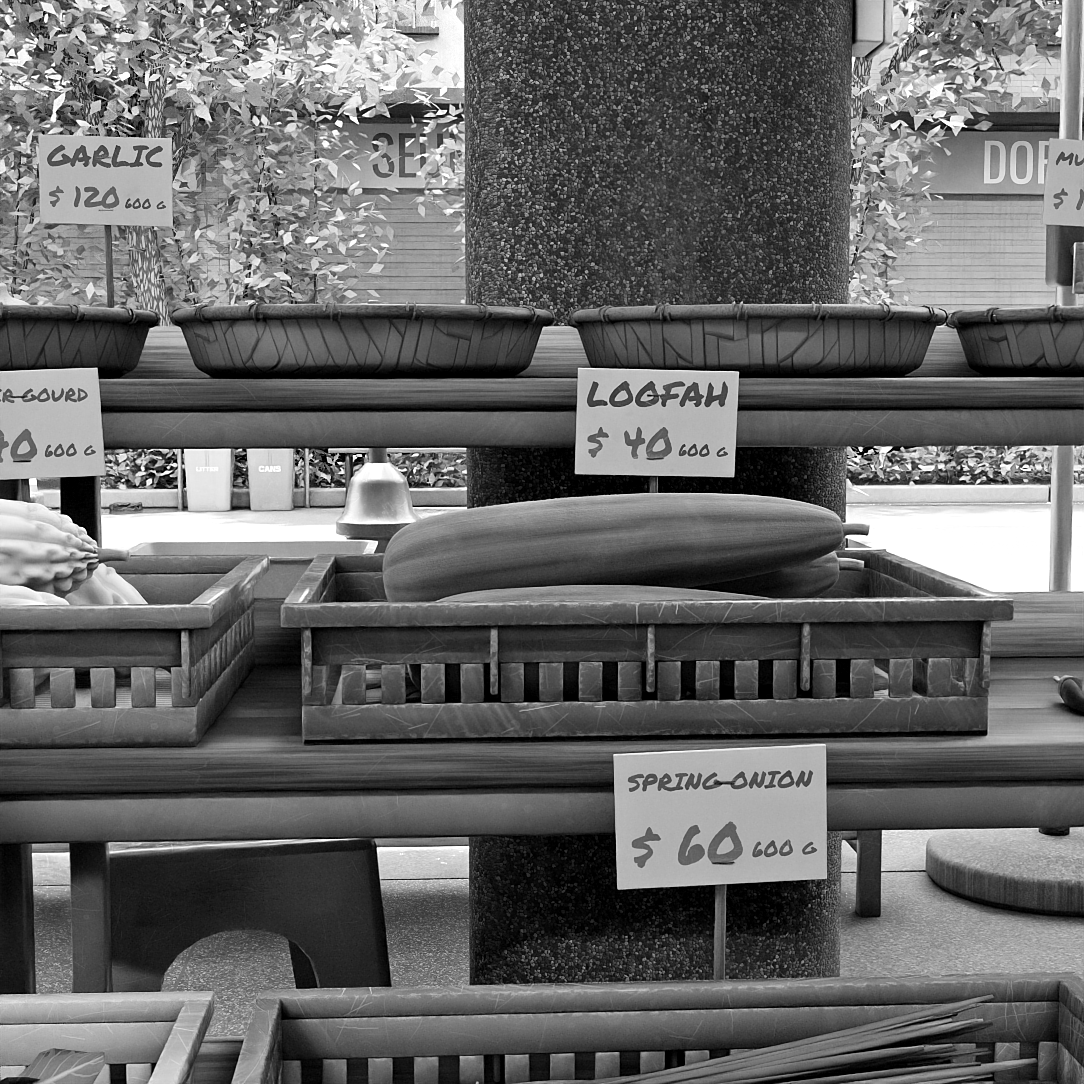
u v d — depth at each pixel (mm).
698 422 1245
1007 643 1278
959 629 991
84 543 1050
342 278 14401
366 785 964
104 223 1531
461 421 1272
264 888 1698
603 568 1020
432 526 1030
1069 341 1336
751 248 1620
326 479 14334
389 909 3051
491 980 1691
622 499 1036
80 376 1216
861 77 14061
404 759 964
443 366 1302
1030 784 988
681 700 986
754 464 1637
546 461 1627
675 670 984
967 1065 871
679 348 1311
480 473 1659
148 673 966
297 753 962
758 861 948
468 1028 939
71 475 1227
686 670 994
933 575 1100
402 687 975
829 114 1625
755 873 949
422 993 937
